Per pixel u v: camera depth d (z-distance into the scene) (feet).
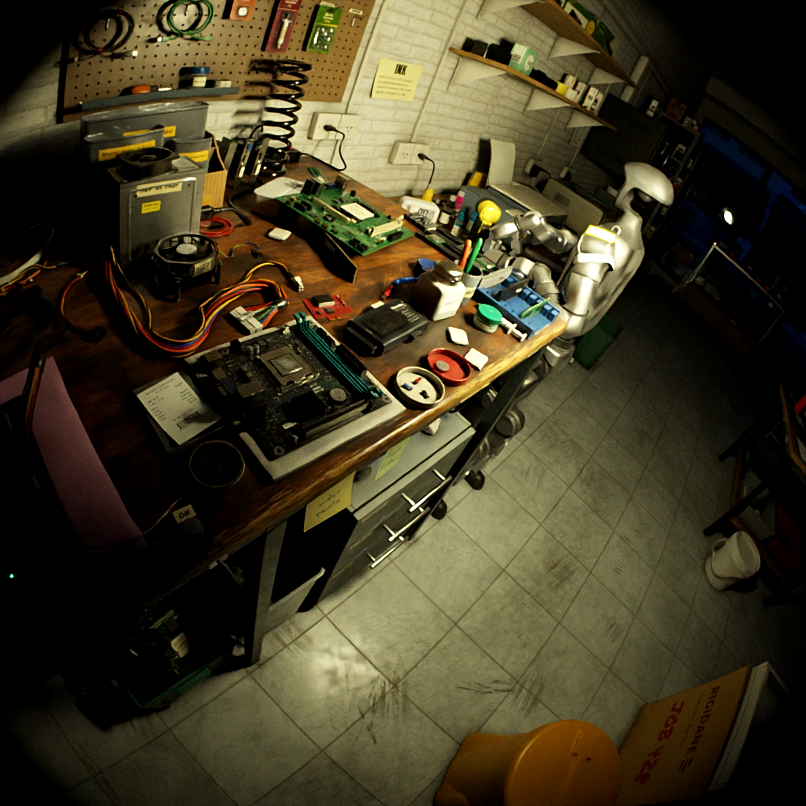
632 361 9.872
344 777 3.103
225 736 3.055
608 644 4.742
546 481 6.281
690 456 8.103
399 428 1.780
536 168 6.785
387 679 3.884
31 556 0.923
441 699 3.870
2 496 1.003
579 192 7.199
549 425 7.142
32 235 1.904
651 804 2.424
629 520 6.285
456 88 4.315
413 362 2.072
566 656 4.513
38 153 1.890
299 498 1.457
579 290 2.861
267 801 2.746
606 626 4.916
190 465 1.319
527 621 4.715
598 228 2.773
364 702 3.666
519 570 5.156
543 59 4.748
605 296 3.134
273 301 1.981
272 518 1.392
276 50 2.520
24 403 1.081
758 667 2.866
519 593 4.941
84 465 1.203
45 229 1.951
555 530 5.730
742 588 6.053
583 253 2.827
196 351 1.717
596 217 6.414
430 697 3.859
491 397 4.018
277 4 2.192
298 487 1.469
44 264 1.762
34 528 0.998
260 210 2.609
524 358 2.703
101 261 1.814
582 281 2.835
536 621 4.742
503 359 2.323
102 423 1.363
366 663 3.941
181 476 1.350
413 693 3.848
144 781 2.476
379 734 3.480
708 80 10.417
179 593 3.792
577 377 8.430
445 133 4.874
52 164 2.043
